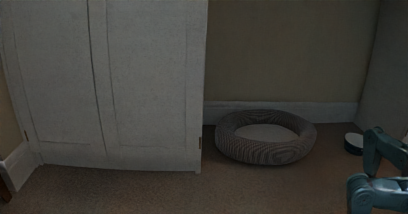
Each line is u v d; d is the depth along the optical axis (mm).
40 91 598
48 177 671
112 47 571
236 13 914
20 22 510
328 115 1137
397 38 824
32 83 585
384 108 925
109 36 558
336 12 933
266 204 650
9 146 579
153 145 701
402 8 770
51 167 720
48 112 627
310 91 1086
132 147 691
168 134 689
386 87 913
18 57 548
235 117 970
